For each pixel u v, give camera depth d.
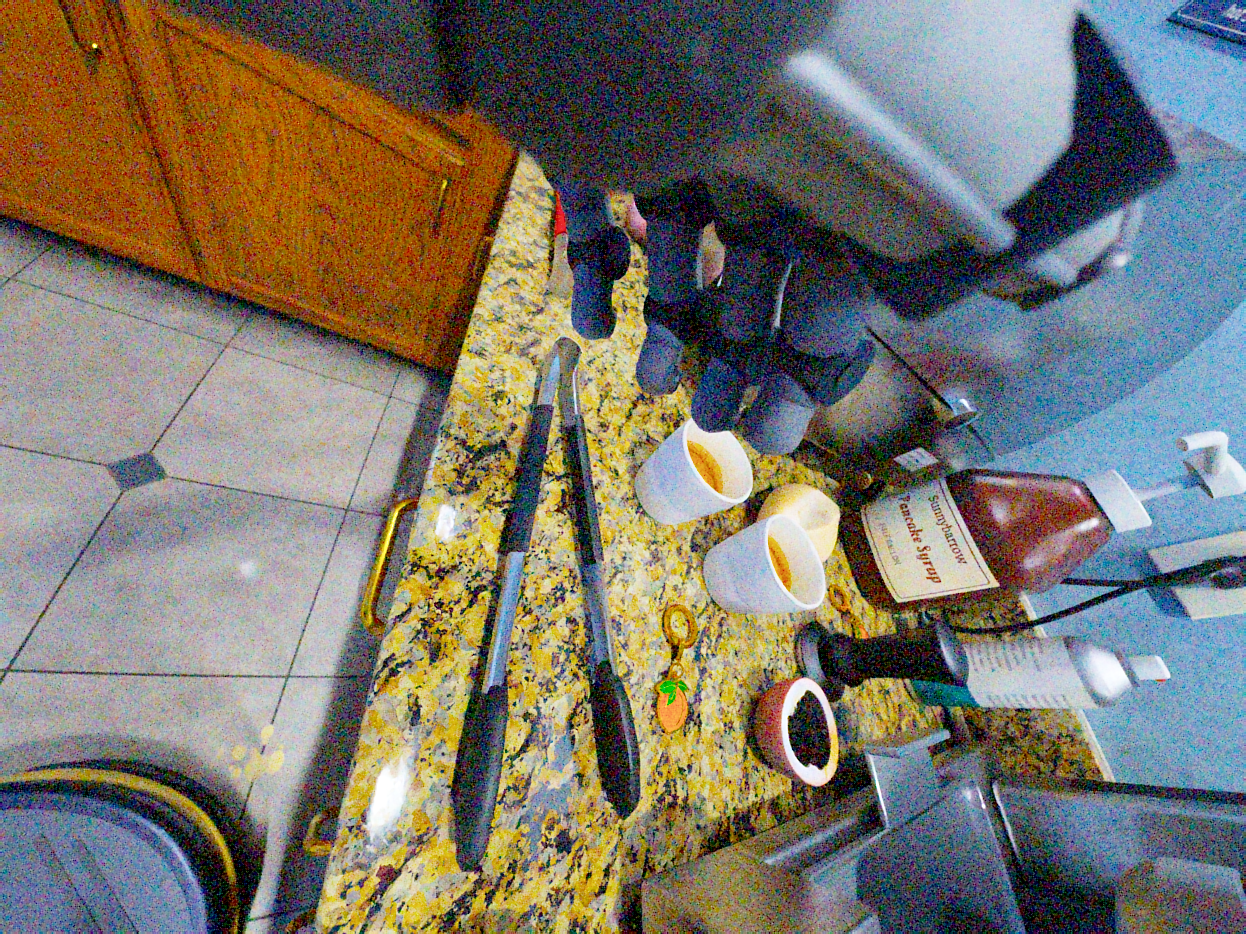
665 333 0.093
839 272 0.052
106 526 0.671
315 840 0.260
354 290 0.869
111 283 0.825
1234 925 0.110
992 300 0.218
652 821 0.172
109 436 0.723
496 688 0.140
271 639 0.744
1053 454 0.415
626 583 0.222
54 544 0.623
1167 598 0.321
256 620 0.742
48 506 0.636
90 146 0.590
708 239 0.402
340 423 0.999
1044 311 0.225
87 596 0.622
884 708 0.324
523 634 0.176
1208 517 0.311
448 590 0.165
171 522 0.728
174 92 0.541
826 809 0.208
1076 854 0.253
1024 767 0.356
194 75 0.528
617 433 0.275
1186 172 0.154
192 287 0.923
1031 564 0.285
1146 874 0.141
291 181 0.664
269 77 0.536
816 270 0.055
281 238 0.754
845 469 0.521
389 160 0.648
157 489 0.735
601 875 0.151
